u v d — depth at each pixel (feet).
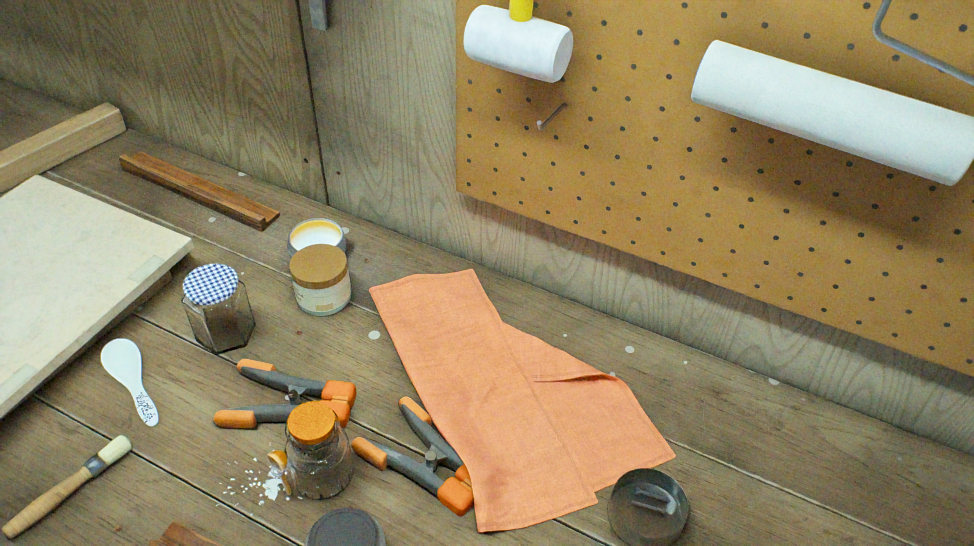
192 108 4.130
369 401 3.217
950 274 2.586
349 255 3.819
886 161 2.205
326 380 3.286
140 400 3.152
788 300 2.967
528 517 2.868
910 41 2.198
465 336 3.450
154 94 4.213
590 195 3.103
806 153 2.557
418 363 3.299
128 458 3.004
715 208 2.861
